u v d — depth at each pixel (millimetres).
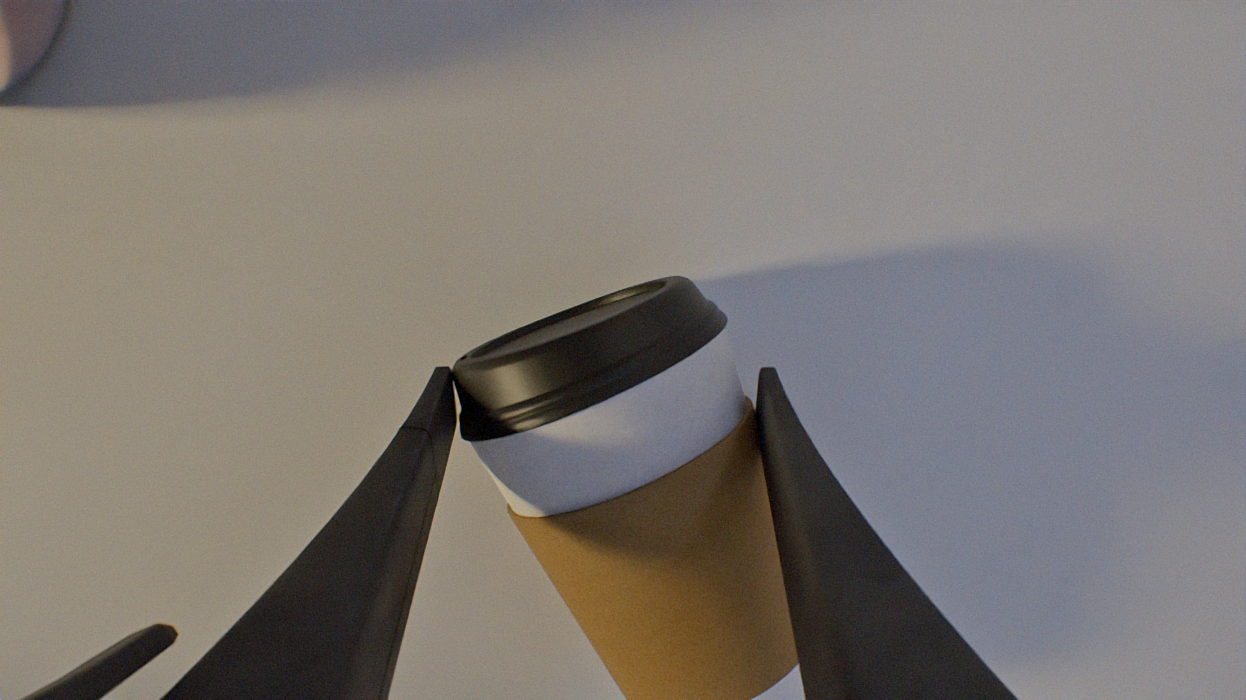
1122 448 254
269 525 249
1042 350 252
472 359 201
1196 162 249
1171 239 250
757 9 243
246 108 241
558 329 219
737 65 244
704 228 247
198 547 249
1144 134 248
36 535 248
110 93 240
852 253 248
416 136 243
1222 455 255
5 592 249
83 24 239
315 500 249
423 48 241
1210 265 251
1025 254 249
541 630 254
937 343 251
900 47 244
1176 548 257
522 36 242
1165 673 259
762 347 249
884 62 245
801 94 245
